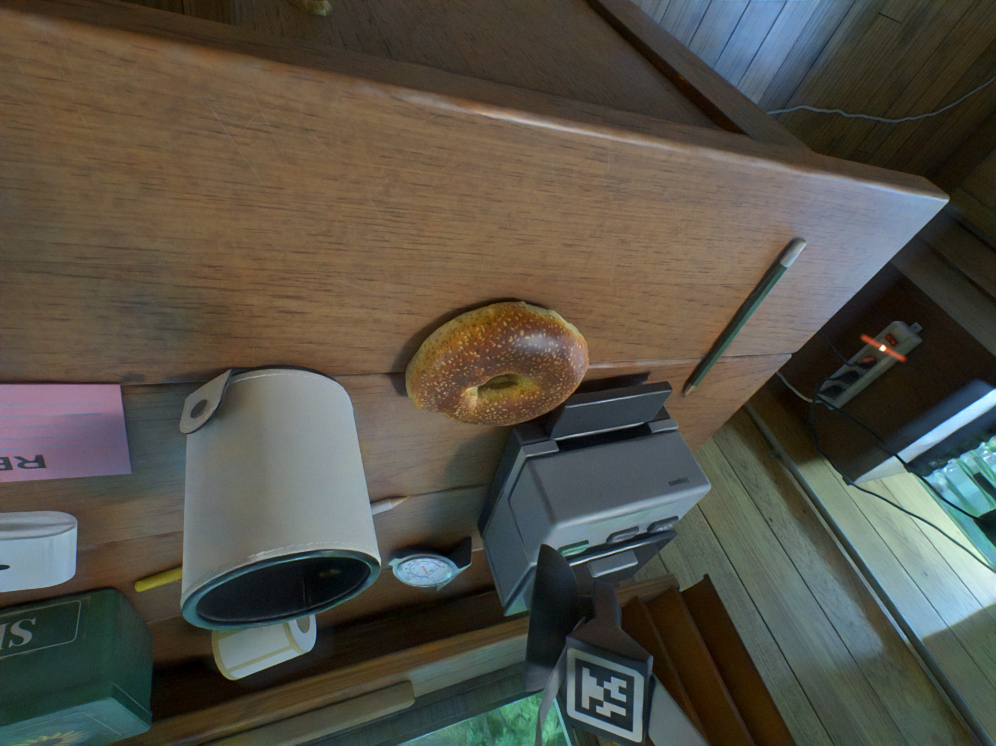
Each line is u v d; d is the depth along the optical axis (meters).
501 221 0.238
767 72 1.096
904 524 1.114
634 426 0.405
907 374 0.984
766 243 0.315
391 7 0.334
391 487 0.399
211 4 0.724
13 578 0.302
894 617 0.925
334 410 0.264
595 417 0.371
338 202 0.205
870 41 1.120
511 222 0.240
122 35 0.147
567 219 0.250
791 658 0.821
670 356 0.383
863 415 1.060
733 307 0.359
